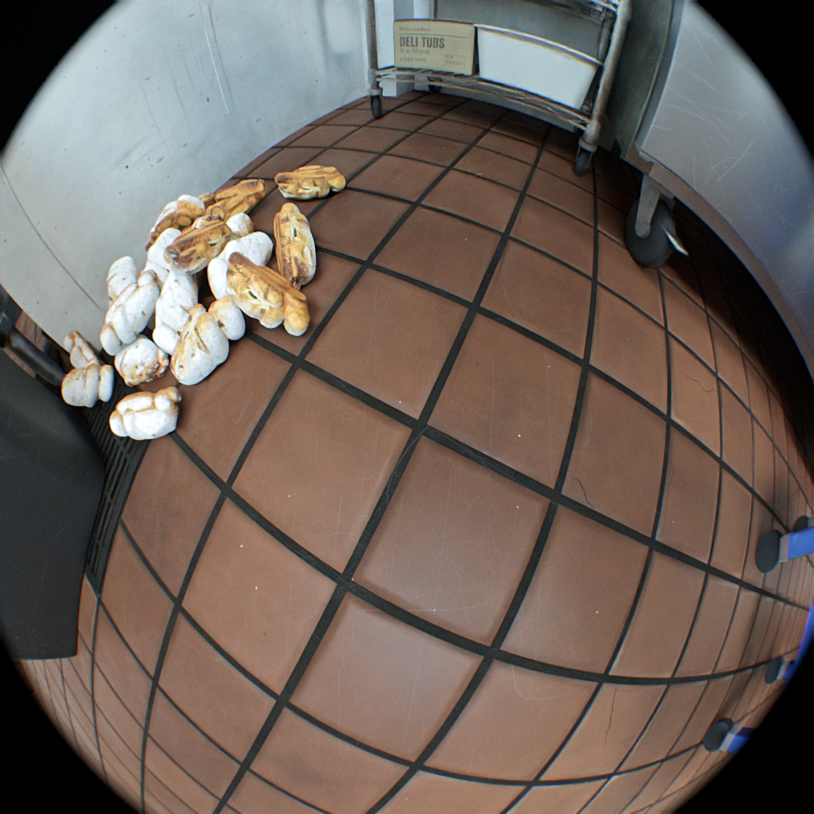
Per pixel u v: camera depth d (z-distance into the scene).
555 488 0.253
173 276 0.270
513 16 0.360
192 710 0.148
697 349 0.313
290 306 0.277
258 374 0.302
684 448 0.257
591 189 0.466
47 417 0.160
